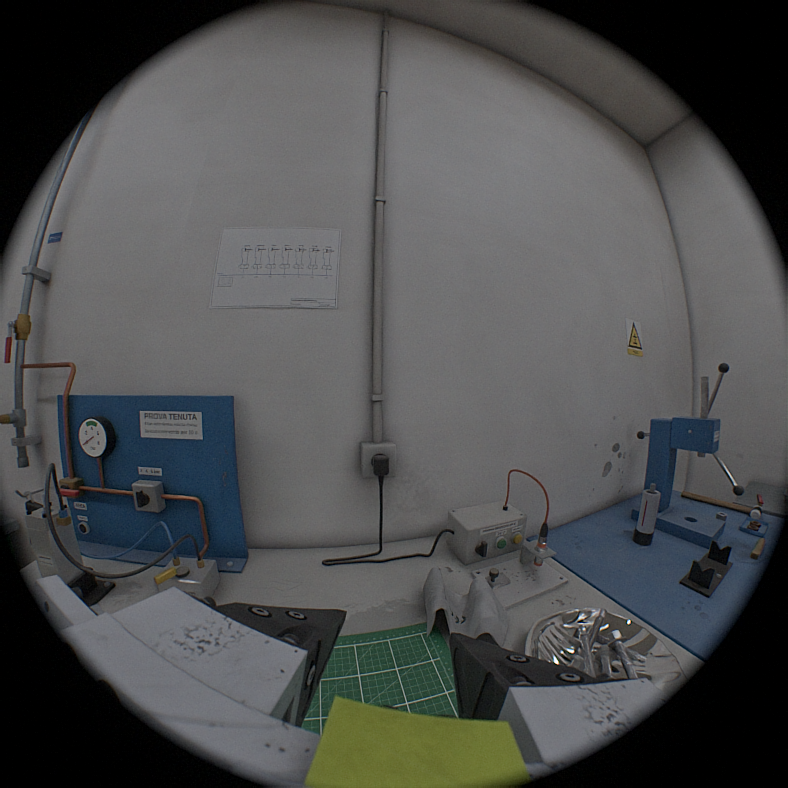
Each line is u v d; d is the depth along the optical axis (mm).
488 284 648
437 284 614
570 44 581
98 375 421
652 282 886
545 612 313
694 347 985
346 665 244
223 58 446
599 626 220
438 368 614
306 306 541
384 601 376
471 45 672
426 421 607
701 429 492
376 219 558
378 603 371
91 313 411
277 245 522
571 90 808
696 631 225
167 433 419
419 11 557
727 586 277
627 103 766
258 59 475
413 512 601
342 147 553
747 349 711
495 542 484
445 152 625
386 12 552
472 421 636
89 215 391
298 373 540
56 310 381
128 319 440
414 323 600
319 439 551
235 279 502
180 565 337
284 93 505
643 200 918
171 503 418
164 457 417
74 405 360
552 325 703
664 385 896
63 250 376
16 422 311
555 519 717
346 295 563
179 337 475
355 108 558
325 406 554
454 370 623
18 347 315
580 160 786
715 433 463
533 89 745
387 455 540
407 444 597
